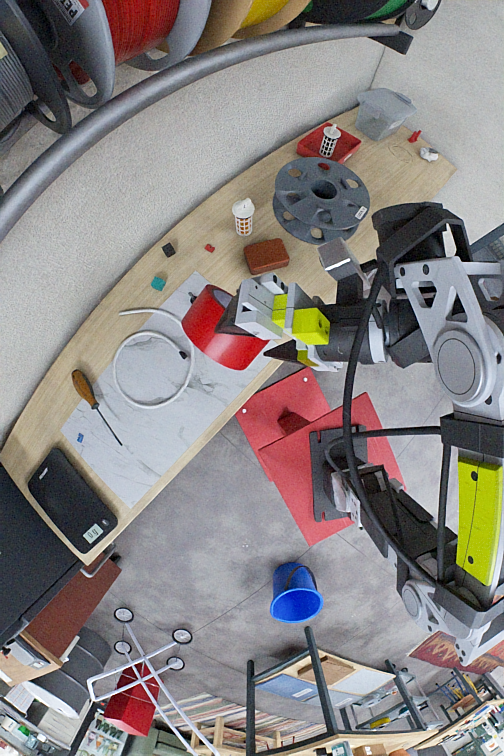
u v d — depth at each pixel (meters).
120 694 0.891
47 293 0.384
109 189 0.329
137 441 0.492
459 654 0.095
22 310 0.355
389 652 1.270
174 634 1.202
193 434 0.493
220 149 0.433
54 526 0.483
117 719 0.637
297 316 0.203
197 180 0.472
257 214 0.511
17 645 0.402
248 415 1.320
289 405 1.323
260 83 0.317
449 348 0.126
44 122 0.107
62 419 0.493
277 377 1.340
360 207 0.446
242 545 1.307
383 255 0.161
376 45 0.301
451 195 0.644
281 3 0.065
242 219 0.450
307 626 1.280
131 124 0.252
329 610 1.291
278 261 0.480
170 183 0.424
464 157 0.485
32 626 0.521
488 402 0.109
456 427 0.131
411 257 0.168
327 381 1.341
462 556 0.121
